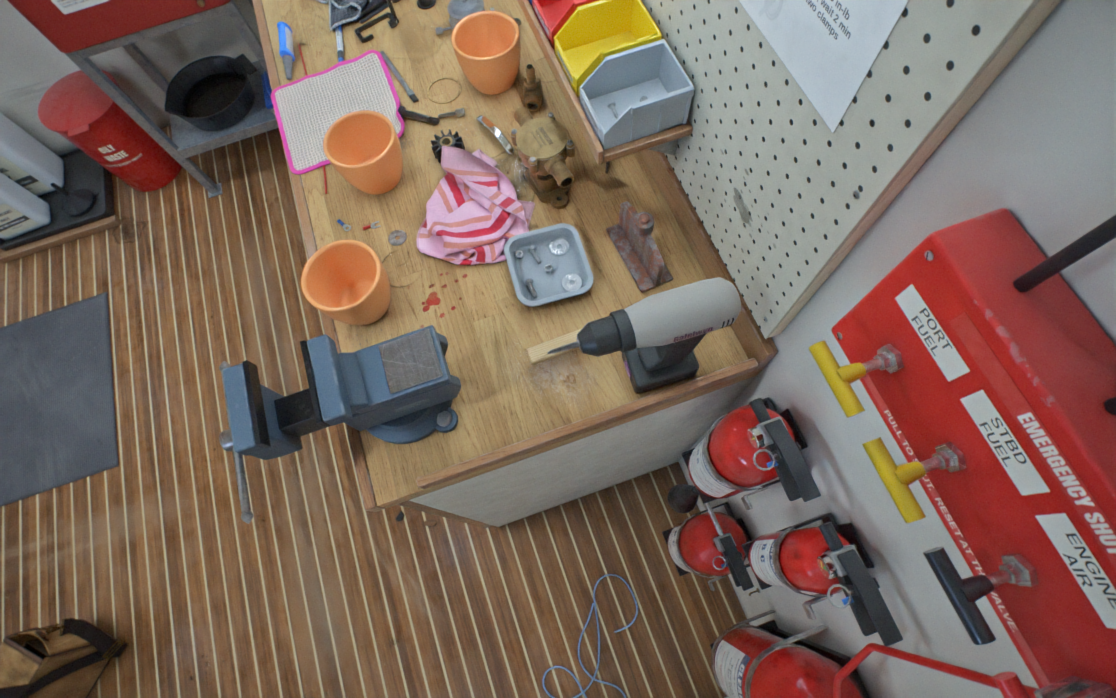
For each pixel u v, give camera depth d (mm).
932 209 430
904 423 457
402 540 1651
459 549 1632
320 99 1081
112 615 1631
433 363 743
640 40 707
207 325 1952
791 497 701
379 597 1600
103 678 1572
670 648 1503
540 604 1565
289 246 2042
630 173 974
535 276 913
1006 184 363
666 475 1665
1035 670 405
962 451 402
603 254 921
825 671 831
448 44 1113
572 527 1632
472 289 915
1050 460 331
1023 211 358
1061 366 325
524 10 828
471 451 822
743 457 745
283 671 1548
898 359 432
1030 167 344
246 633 1589
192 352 1919
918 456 454
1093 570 328
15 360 1954
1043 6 294
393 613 1582
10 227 2049
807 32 458
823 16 434
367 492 811
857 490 694
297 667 1549
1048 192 339
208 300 1987
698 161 753
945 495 437
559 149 860
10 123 1997
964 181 393
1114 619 325
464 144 1021
